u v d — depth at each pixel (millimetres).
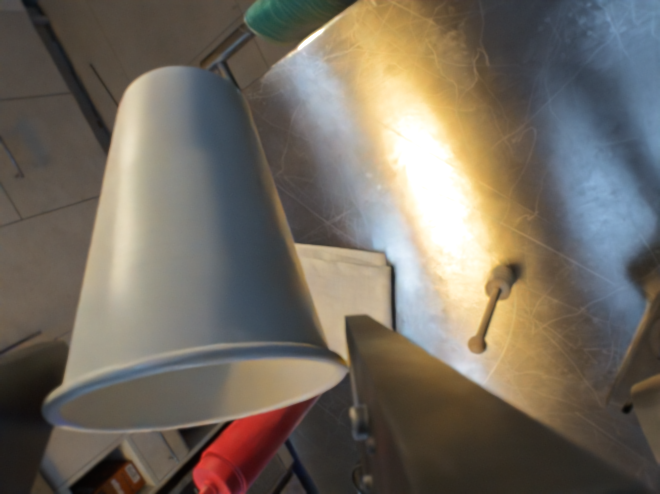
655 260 310
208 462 391
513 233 351
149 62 1601
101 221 126
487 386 417
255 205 130
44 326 1436
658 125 280
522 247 352
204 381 163
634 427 365
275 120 414
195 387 161
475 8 303
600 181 308
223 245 114
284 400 158
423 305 416
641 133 286
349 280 441
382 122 366
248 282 111
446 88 332
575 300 348
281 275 120
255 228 124
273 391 160
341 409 526
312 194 427
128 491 1539
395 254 409
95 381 91
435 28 320
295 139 412
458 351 418
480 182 347
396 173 378
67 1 1677
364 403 85
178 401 156
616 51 275
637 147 290
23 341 1341
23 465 104
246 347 96
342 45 357
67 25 1726
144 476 1583
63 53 1799
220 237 115
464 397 59
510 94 313
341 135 388
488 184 345
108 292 107
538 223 339
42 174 1563
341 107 378
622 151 295
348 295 448
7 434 100
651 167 290
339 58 362
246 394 162
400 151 369
